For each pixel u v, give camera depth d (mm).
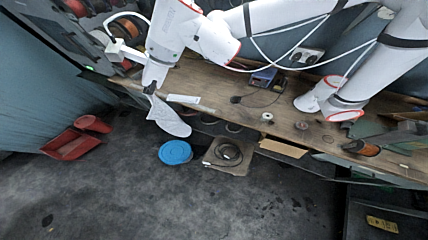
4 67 838
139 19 717
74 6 493
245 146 900
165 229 1033
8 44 808
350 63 696
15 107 964
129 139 1448
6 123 968
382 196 1037
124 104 1632
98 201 1129
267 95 775
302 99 686
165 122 646
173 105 872
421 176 537
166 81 830
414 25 217
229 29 312
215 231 1031
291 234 1027
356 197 1031
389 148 590
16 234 1006
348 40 612
